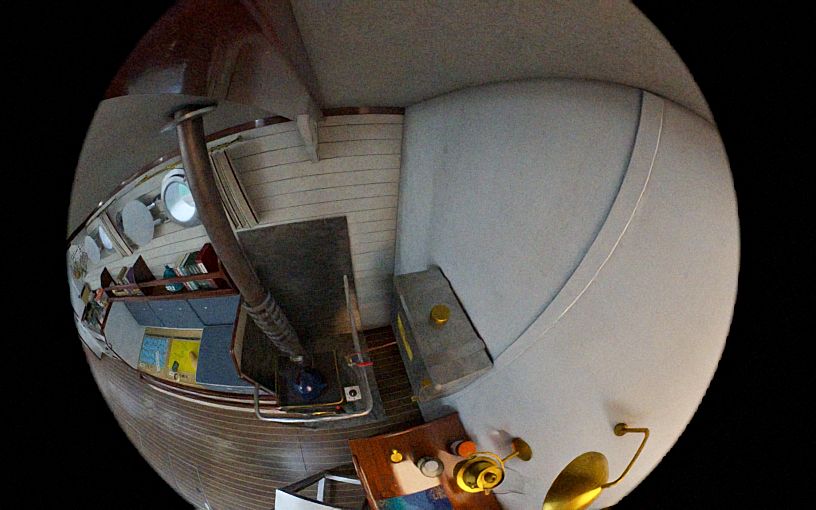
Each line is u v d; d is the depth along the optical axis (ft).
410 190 2.940
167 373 2.284
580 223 0.734
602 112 0.458
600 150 0.543
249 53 0.228
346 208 3.410
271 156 2.454
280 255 3.513
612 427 0.346
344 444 3.328
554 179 0.835
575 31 0.187
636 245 0.457
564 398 0.749
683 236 0.224
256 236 3.105
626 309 0.496
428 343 1.603
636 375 0.354
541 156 0.877
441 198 2.081
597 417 0.476
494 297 1.458
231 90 0.418
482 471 0.751
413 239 3.121
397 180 3.363
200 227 2.569
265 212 2.947
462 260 1.861
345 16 0.338
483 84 1.106
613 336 0.542
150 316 2.641
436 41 0.548
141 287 1.908
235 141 2.082
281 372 2.877
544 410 0.877
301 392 2.469
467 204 1.656
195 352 3.243
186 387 2.314
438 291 2.052
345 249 3.901
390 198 3.543
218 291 2.786
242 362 2.231
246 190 2.600
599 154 0.554
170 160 1.644
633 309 0.459
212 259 2.818
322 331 5.478
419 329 1.706
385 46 0.618
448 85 1.288
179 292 2.593
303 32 0.386
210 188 1.045
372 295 5.078
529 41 0.369
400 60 0.806
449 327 1.732
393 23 0.412
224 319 3.651
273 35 0.202
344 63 0.802
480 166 1.400
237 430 2.739
